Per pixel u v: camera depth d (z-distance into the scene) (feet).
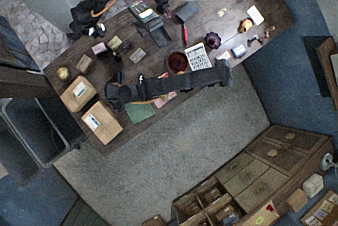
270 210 3.254
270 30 2.770
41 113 3.271
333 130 3.347
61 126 2.691
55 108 2.832
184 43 2.602
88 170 5.500
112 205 5.805
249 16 2.677
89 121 2.306
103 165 5.547
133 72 2.565
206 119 5.801
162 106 2.697
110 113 2.394
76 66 2.308
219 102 5.782
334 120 3.188
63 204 4.549
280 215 3.516
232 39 2.696
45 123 3.237
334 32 2.216
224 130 5.958
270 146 4.994
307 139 4.029
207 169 6.091
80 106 2.367
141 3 2.105
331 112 3.174
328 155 3.389
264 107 5.995
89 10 1.351
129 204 5.885
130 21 2.441
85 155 5.416
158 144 5.696
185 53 2.545
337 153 3.521
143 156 5.686
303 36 2.858
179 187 6.043
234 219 4.144
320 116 3.566
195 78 1.381
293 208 3.214
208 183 5.824
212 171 6.136
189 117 5.708
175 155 5.833
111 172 5.618
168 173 5.897
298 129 4.654
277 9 2.947
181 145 5.808
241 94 5.862
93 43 2.414
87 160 5.448
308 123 4.124
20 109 2.665
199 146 5.907
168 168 5.869
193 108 5.684
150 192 5.919
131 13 2.204
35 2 2.762
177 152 5.826
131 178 5.744
